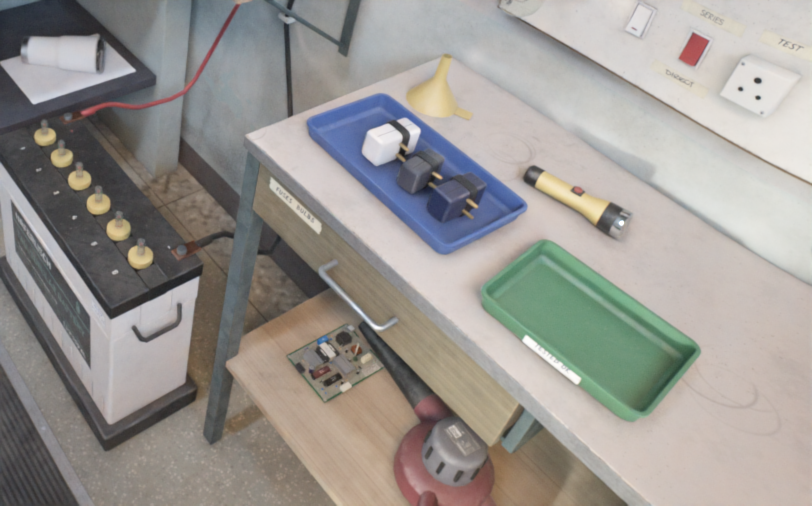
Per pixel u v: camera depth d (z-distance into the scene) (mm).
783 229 929
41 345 1735
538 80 1169
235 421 1628
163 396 1605
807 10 800
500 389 827
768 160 871
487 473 1179
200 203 2139
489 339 838
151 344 1453
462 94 1206
